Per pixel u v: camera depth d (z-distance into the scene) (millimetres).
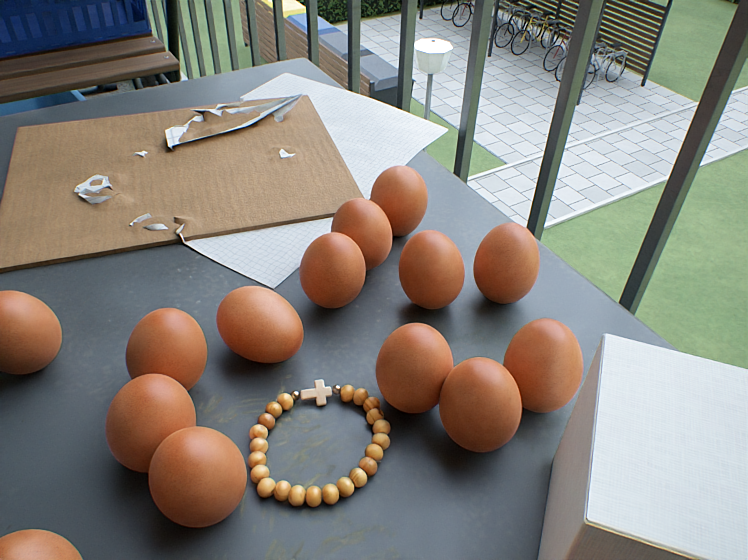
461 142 616
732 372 247
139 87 1389
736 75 369
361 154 563
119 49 856
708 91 379
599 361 254
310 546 291
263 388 360
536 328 326
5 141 563
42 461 320
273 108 597
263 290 362
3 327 324
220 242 460
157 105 626
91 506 302
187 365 326
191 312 405
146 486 311
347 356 380
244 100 639
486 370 302
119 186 505
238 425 340
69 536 291
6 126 584
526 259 386
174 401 293
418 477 320
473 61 559
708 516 200
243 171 528
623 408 232
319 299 388
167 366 320
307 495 301
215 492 268
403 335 320
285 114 610
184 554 286
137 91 649
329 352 382
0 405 345
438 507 307
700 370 247
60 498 305
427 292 385
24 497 305
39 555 231
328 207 491
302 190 508
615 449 218
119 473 316
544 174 529
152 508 302
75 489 309
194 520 272
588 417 244
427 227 483
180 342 320
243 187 509
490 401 298
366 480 311
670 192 426
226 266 441
